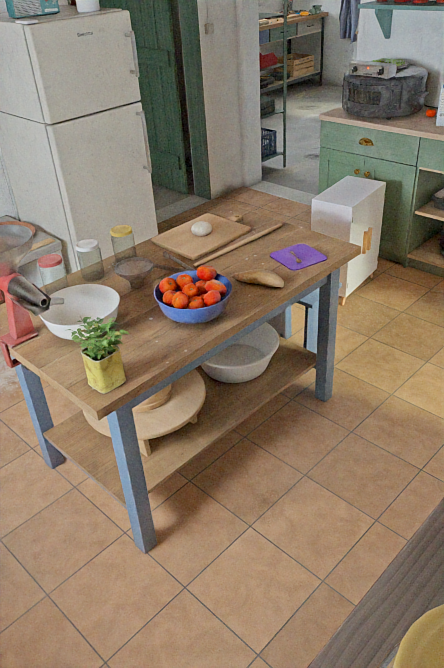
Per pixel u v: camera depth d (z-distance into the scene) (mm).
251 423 2653
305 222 4422
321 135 3742
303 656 1802
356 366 2954
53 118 2917
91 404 1652
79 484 2412
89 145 3115
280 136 6265
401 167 3452
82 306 2034
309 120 6711
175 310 1866
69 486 2406
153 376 1744
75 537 2200
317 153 5735
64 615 1951
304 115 6897
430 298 3445
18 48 2814
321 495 2299
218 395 2505
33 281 3551
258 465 2444
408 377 2862
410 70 3443
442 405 2686
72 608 1970
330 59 7914
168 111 4698
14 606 1988
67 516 2282
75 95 2958
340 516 2213
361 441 2526
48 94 2856
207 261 2322
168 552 2125
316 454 2477
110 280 2245
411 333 3164
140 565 2088
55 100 2892
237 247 2408
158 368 1773
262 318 2152
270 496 2308
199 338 1892
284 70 4989
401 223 3615
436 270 3645
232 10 4343
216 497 2318
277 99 7601
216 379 2578
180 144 4765
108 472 2178
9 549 2174
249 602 1952
